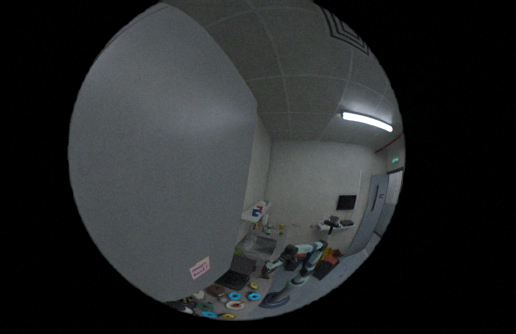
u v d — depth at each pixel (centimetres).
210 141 21.2
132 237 6.7
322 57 38.9
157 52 8.3
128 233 6.4
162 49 8.8
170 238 12.5
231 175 28.9
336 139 155.0
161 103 11.7
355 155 137.0
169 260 10.7
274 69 67.4
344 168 147.7
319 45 30.6
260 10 19.7
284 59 55.2
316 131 151.8
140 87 8.4
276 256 88.9
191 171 17.4
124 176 8.0
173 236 13.1
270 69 68.5
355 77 33.5
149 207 10.6
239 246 111.8
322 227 126.3
